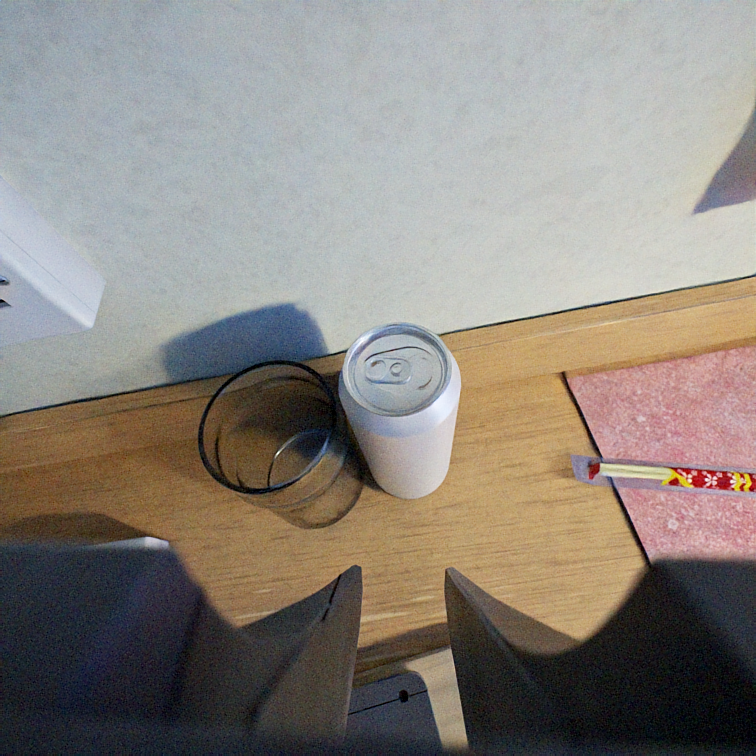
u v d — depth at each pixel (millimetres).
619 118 186
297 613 78
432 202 211
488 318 307
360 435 217
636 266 279
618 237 252
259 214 203
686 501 290
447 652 256
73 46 137
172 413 323
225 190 190
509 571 284
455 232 231
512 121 180
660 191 226
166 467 358
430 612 277
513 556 289
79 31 134
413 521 309
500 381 356
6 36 133
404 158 188
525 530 296
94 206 187
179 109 158
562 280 281
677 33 160
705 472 295
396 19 143
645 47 162
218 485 343
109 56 141
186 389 314
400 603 282
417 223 221
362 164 188
